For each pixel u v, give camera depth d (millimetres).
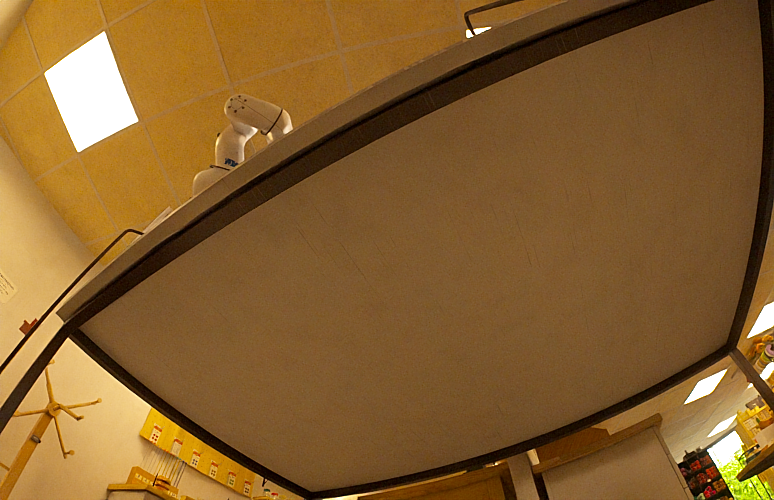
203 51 1556
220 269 667
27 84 1481
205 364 831
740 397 4209
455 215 615
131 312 732
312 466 1169
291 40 1566
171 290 695
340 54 1614
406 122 494
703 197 595
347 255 656
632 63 459
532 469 1148
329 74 1673
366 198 594
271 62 1621
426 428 1013
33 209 1812
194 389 897
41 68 1447
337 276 681
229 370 843
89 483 1468
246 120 868
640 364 907
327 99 1745
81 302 684
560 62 468
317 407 933
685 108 493
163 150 1839
